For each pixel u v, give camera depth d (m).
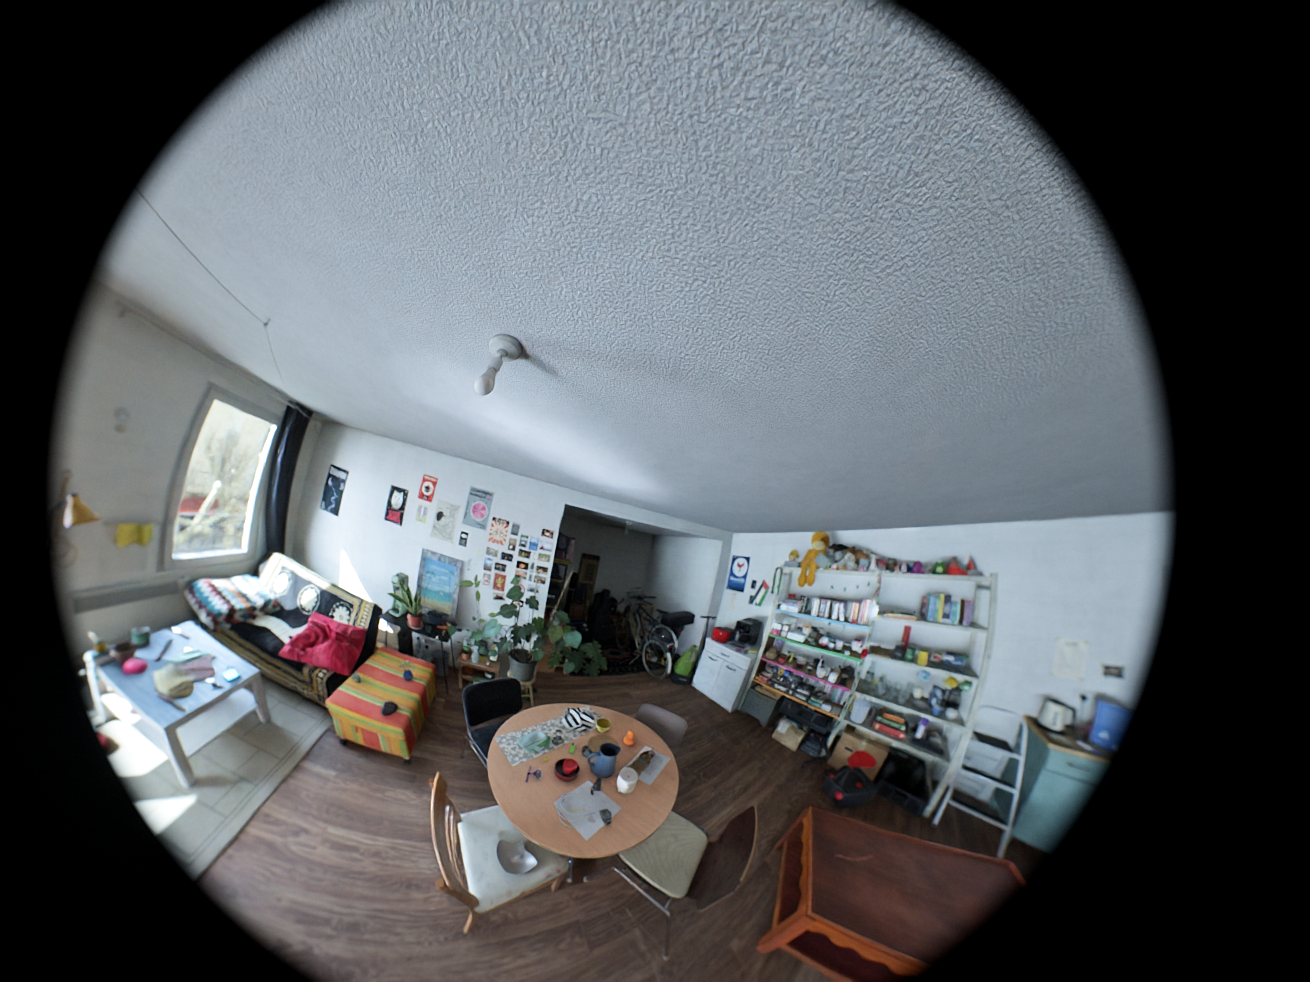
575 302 0.382
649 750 0.736
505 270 0.284
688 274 0.267
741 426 0.724
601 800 0.401
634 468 1.474
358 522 1.478
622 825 0.278
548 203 0.152
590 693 2.097
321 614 0.753
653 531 4.449
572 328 0.467
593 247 0.242
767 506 1.614
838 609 1.289
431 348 0.510
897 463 0.442
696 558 3.928
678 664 2.642
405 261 0.188
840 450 0.587
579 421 0.985
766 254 0.170
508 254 0.246
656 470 1.423
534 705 1.628
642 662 3.151
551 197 0.142
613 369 0.612
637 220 0.180
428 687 0.988
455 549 2.001
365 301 0.239
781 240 0.135
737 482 1.283
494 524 2.210
